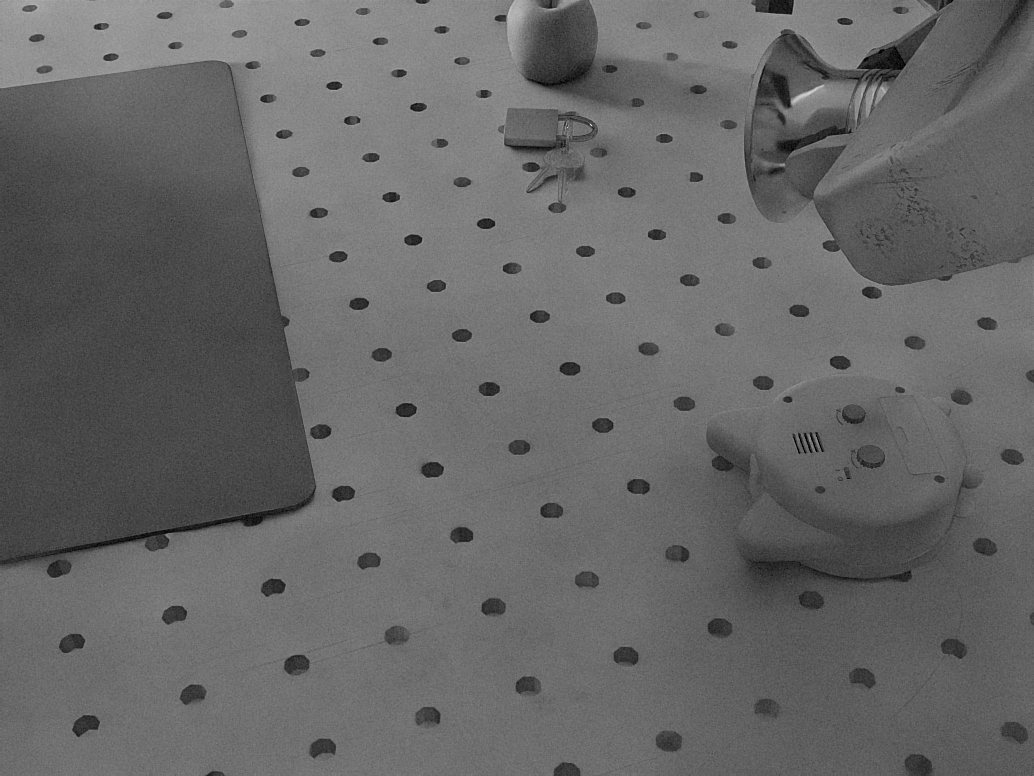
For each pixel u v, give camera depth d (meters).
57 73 1.121
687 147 1.038
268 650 0.720
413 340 0.889
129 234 0.964
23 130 1.057
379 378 0.864
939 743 0.677
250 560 0.762
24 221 0.976
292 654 0.718
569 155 1.019
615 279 0.930
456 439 0.826
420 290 0.924
